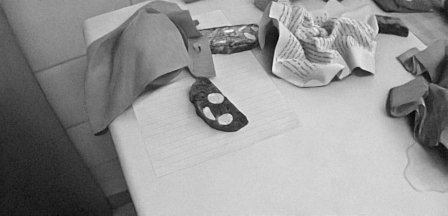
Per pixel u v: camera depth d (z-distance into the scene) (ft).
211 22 1.635
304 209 1.055
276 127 1.252
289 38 1.320
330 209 1.052
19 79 1.721
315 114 1.290
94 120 1.342
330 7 1.663
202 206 1.067
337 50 1.406
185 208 1.062
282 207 1.062
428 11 1.747
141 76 1.189
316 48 1.358
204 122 1.268
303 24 1.550
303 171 1.140
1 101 1.321
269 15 1.316
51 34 2.040
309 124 1.261
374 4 1.771
